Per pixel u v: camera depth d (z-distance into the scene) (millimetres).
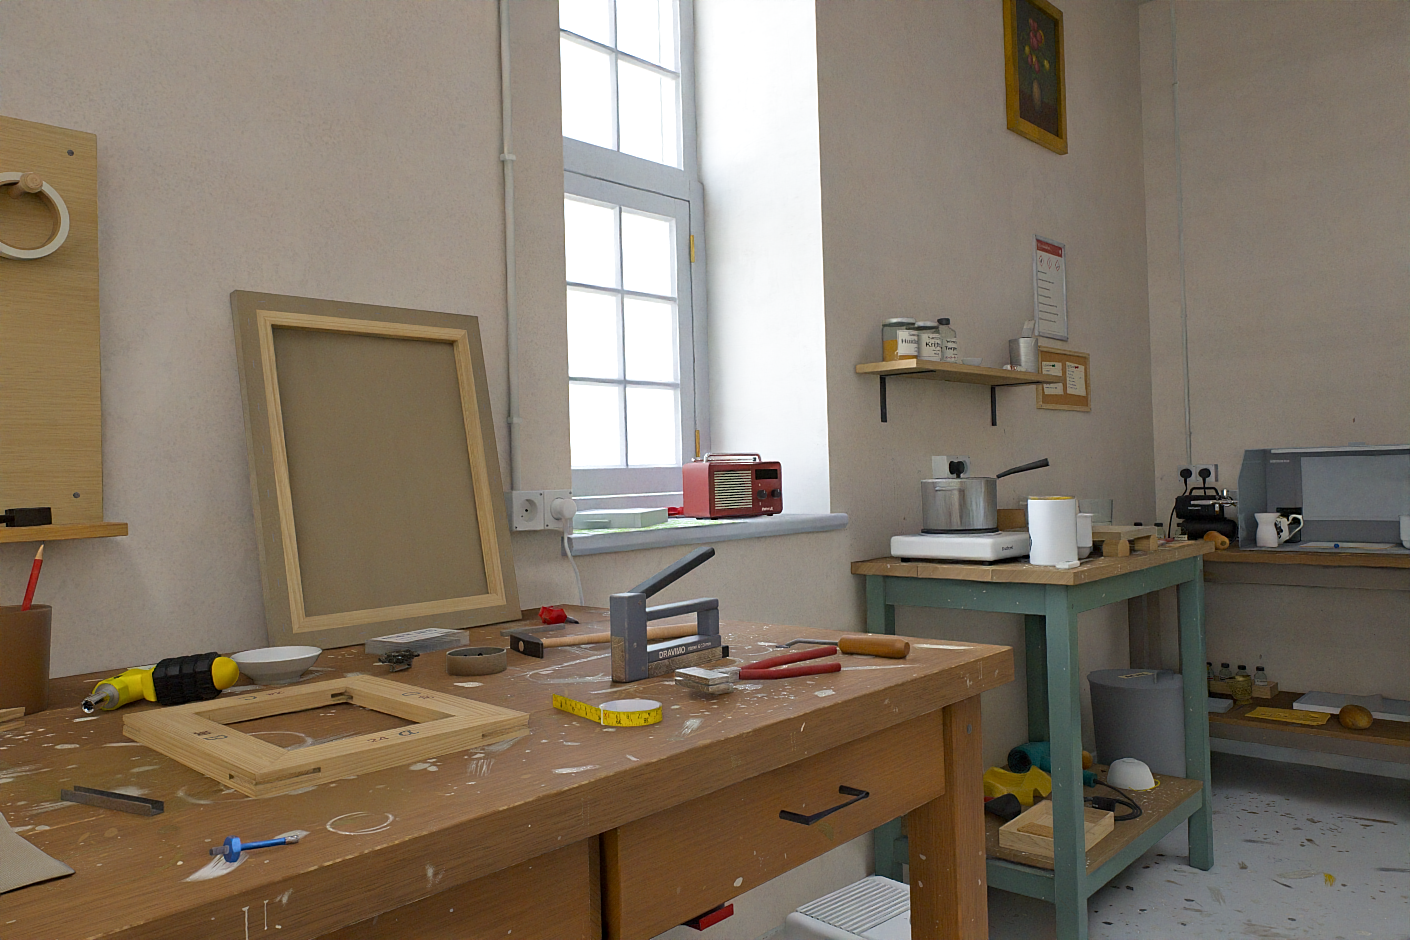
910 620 2748
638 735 915
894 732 1174
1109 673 3358
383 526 1544
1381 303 3626
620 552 1986
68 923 552
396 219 1652
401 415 1610
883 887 1765
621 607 1146
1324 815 3240
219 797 767
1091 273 3725
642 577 2027
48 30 1298
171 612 1383
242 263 1468
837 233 2557
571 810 770
